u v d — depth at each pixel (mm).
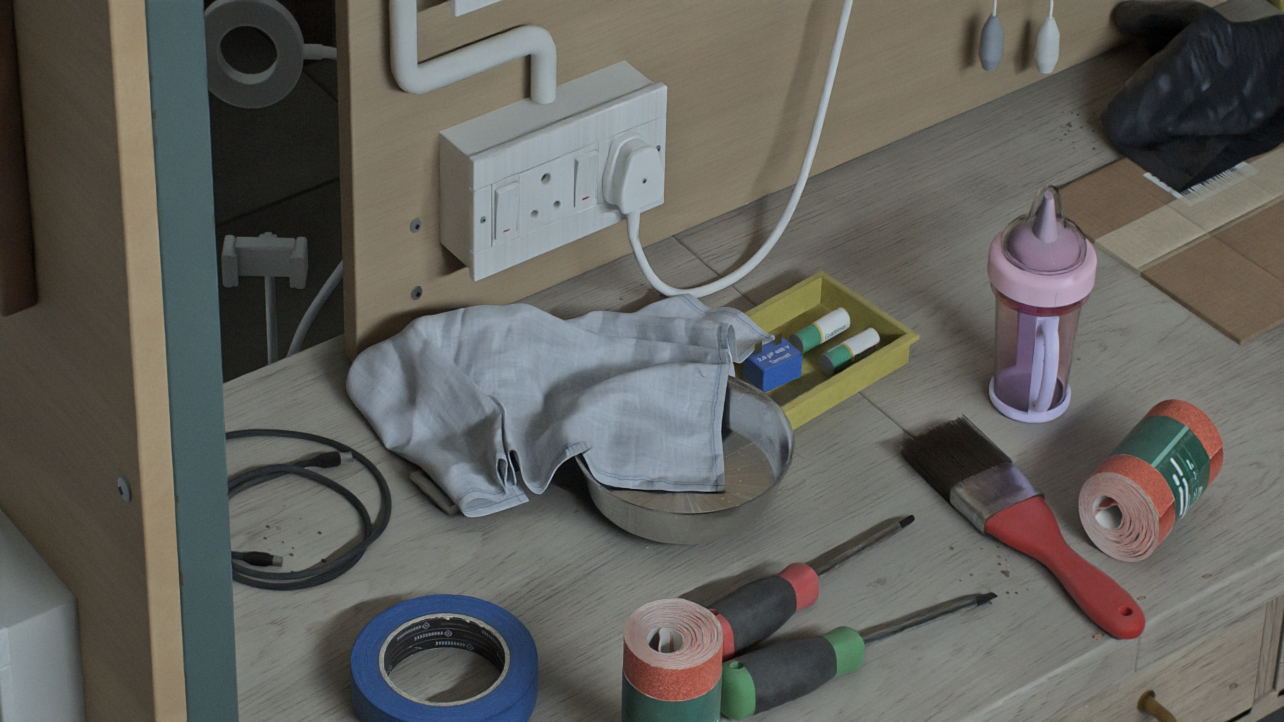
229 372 3884
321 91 4356
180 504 1643
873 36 2566
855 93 2581
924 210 2562
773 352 2378
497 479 2270
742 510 2221
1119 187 2585
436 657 2154
